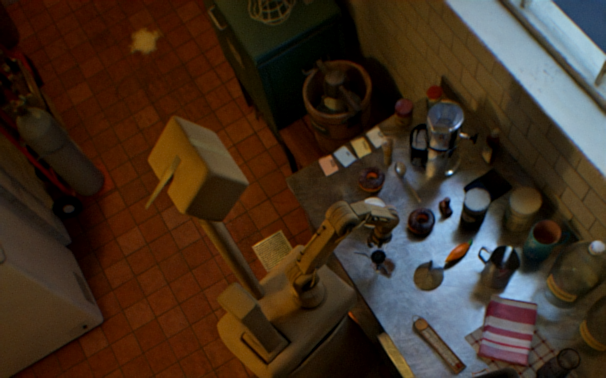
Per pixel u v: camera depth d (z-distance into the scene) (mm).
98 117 3336
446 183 1902
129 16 3530
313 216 1935
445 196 1889
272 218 2989
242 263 1481
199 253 2989
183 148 1054
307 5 2269
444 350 1736
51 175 2870
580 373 1669
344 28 2558
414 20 1938
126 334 2913
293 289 1613
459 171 1909
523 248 1791
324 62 2402
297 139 2557
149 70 3385
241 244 2971
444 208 1853
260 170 3083
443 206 1856
